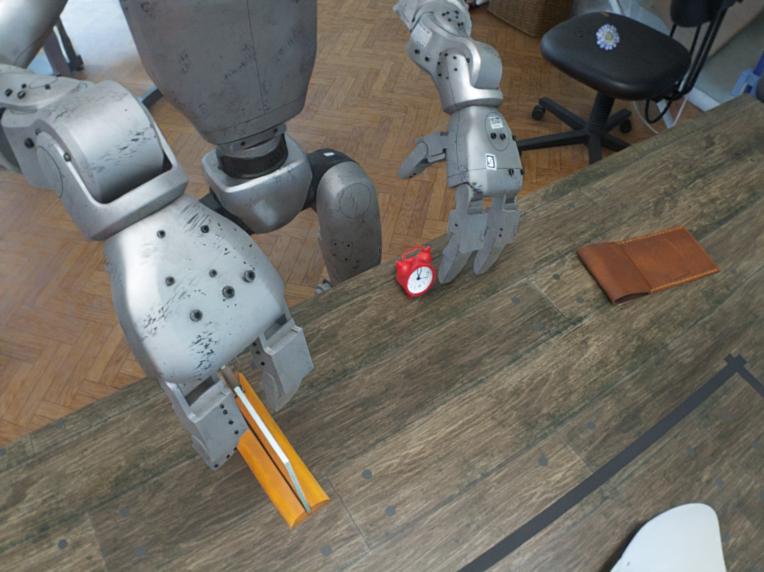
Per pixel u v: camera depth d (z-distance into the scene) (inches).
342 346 21.47
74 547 16.20
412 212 68.36
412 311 22.59
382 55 93.27
